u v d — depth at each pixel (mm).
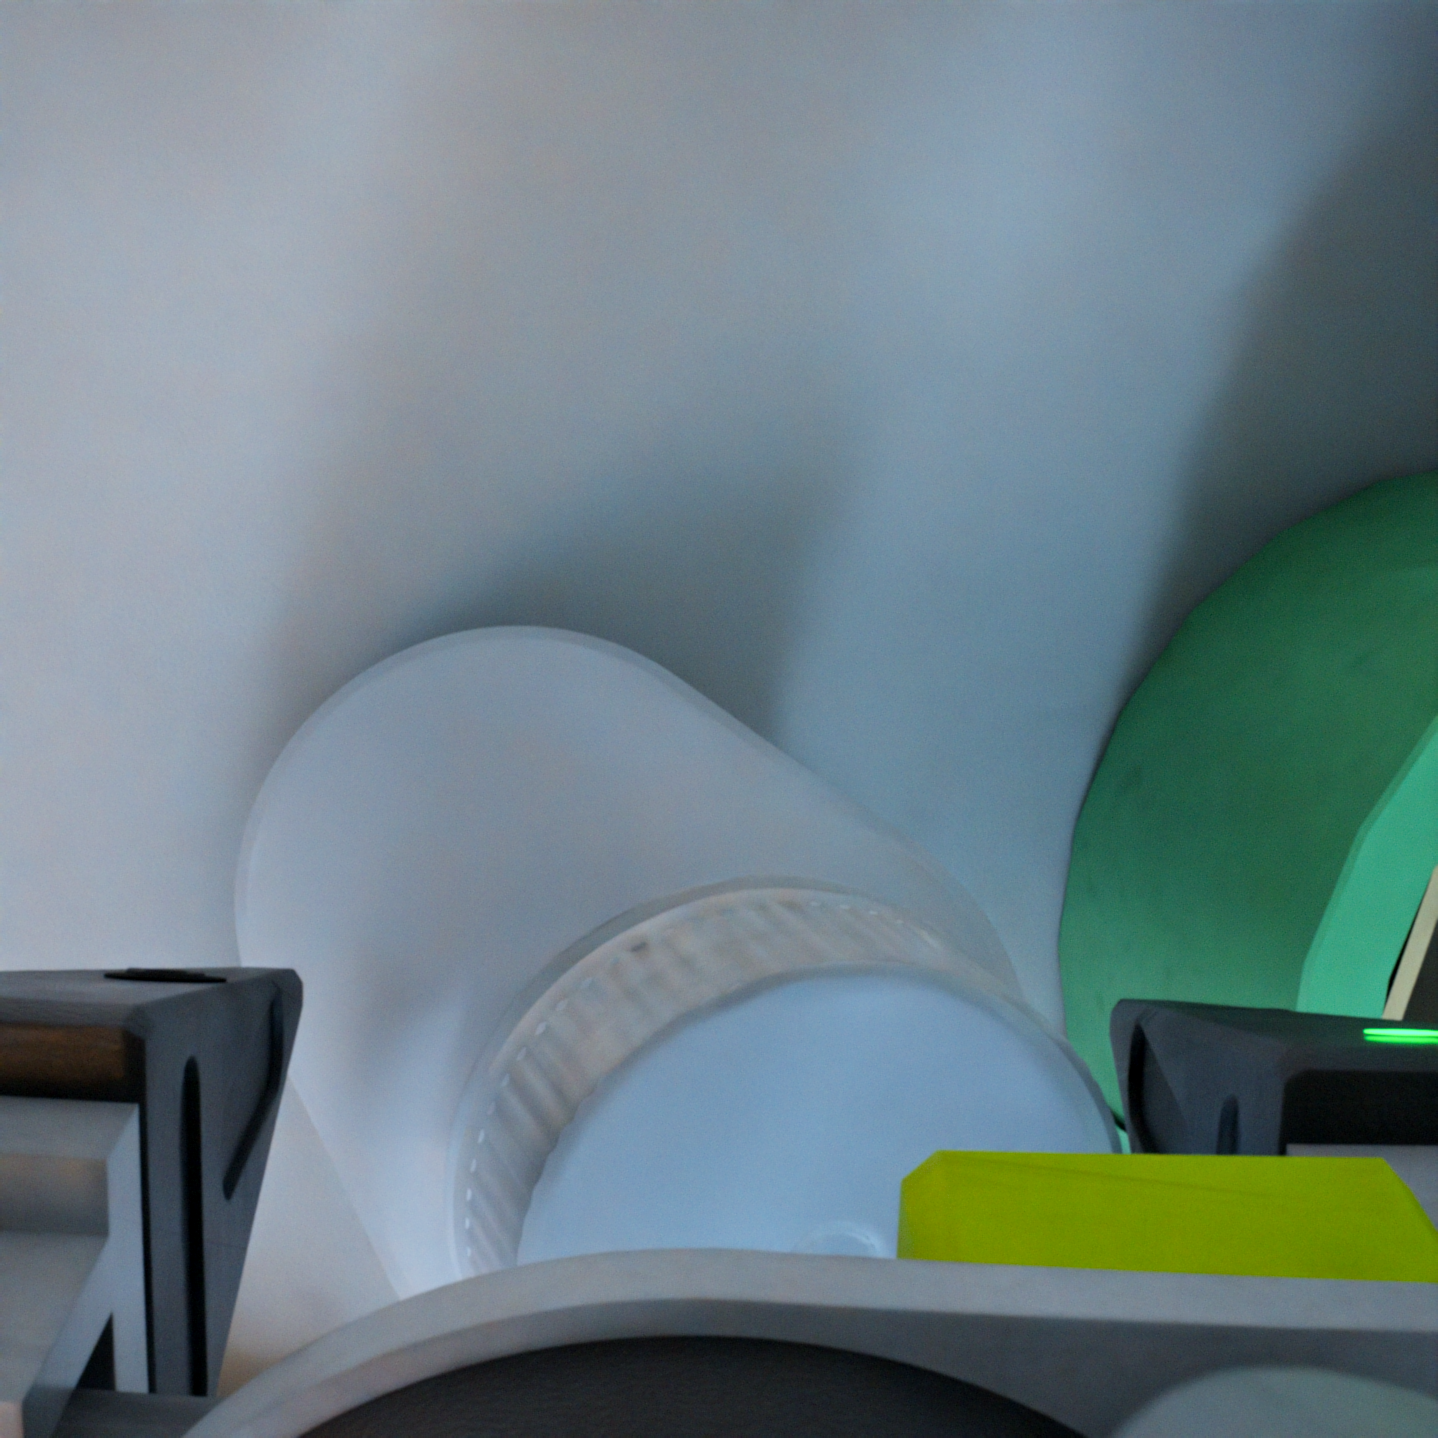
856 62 266
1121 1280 108
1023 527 282
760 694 277
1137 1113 189
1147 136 277
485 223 258
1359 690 256
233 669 260
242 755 262
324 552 260
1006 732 286
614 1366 101
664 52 260
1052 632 285
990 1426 101
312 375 256
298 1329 276
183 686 259
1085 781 290
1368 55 283
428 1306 107
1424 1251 112
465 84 255
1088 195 276
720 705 276
